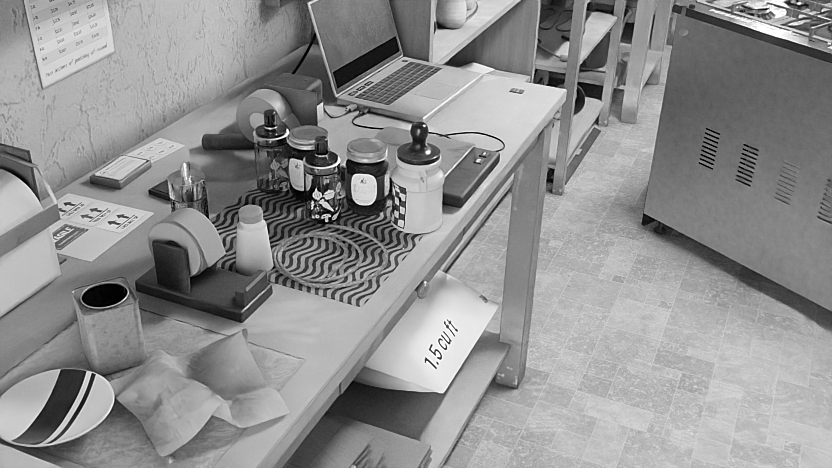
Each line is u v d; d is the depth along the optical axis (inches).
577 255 130.76
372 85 87.07
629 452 97.15
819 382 108.00
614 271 127.43
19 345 52.98
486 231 135.81
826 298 115.75
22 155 55.79
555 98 87.36
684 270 128.18
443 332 89.87
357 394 94.92
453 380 97.28
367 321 55.94
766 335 115.65
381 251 62.79
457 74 90.18
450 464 94.91
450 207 68.48
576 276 126.06
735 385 107.09
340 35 84.95
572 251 131.66
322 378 51.23
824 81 107.54
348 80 85.83
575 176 152.02
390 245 63.49
